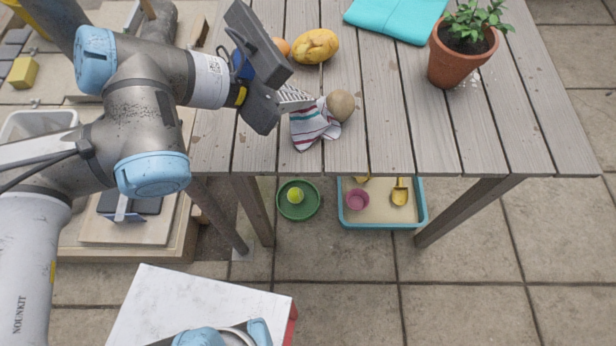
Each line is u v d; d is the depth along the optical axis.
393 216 1.205
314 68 0.623
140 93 0.278
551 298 1.108
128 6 1.528
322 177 1.322
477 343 1.048
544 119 0.567
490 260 1.167
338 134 0.546
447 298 1.112
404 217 1.204
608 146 1.382
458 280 1.137
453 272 1.150
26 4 0.270
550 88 0.598
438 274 1.147
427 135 0.553
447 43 0.539
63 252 1.060
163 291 0.590
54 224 0.256
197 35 1.343
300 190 1.224
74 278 1.146
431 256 1.176
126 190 0.266
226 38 0.661
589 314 1.087
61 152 0.246
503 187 0.684
